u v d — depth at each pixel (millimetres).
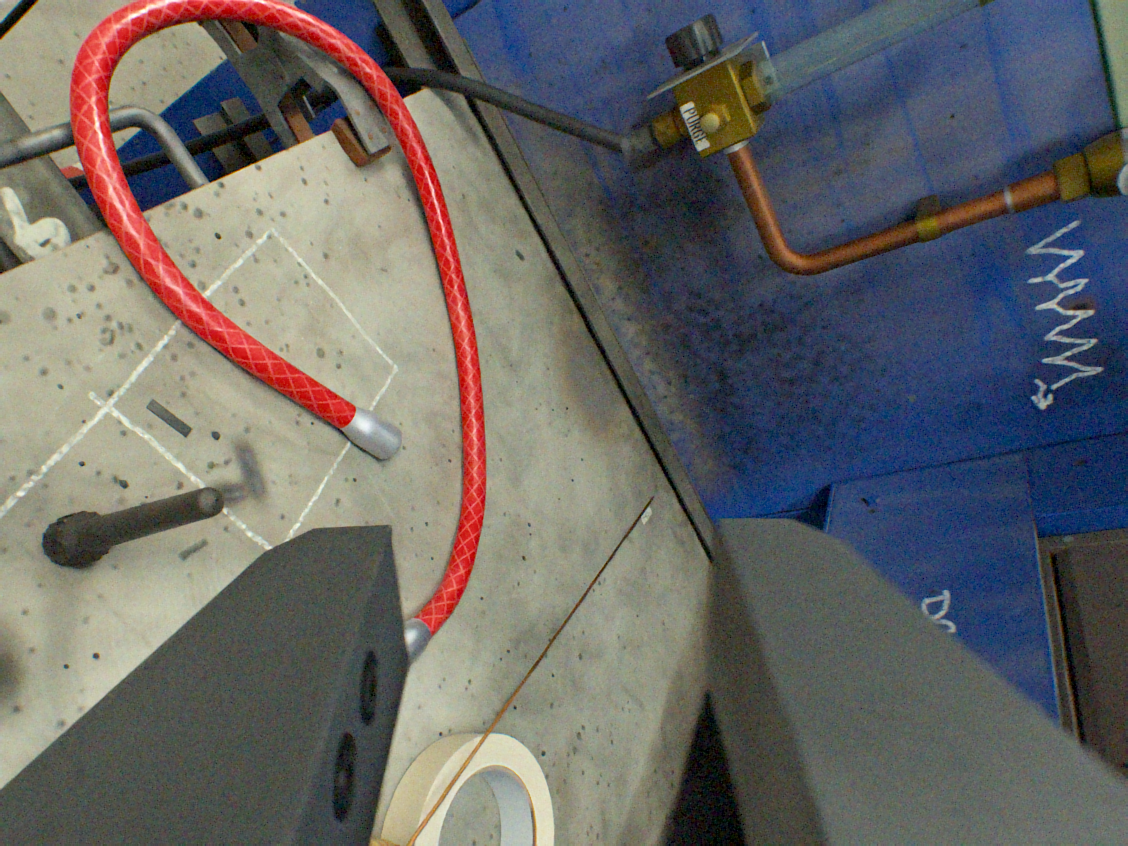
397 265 491
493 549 509
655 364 690
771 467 707
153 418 342
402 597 437
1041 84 473
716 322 644
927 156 517
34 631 288
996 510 562
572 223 641
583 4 543
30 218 566
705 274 624
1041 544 537
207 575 347
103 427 323
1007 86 479
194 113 716
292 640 83
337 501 413
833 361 626
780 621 86
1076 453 572
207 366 368
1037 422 592
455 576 454
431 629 426
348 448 428
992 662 460
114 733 73
